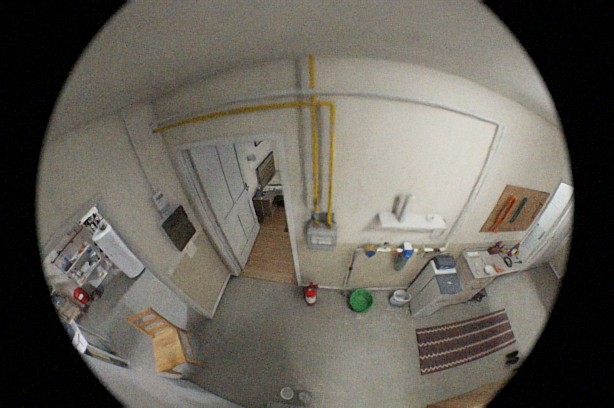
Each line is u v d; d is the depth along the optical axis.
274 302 2.162
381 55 0.624
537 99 0.268
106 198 0.731
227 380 1.279
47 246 0.276
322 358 1.540
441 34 0.233
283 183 1.321
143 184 1.063
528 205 0.951
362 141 1.046
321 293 2.247
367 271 1.930
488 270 1.229
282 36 0.407
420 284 1.755
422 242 1.518
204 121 1.085
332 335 1.762
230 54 0.517
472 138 0.838
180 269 1.491
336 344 1.665
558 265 1.147
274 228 3.347
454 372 1.027
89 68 0.126
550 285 1.109
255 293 2.271
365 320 1.870
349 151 1.103
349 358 1.508
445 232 1.394
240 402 1.083
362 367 1.398
